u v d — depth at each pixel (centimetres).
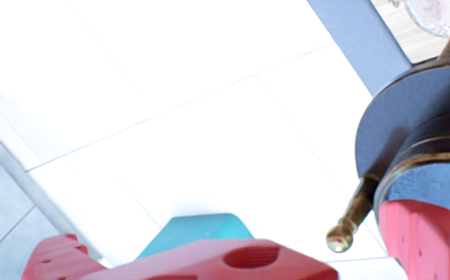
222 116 173.6
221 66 160.8
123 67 184.7
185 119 184.0
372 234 170.0
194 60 165.1
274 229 194.8
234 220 200.2
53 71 208.7
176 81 175.0
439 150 13.3
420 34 31.4
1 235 260.7
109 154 222.9
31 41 204.6
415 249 12.2
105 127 212.5
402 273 173.3
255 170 180.9
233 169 186.5
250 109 165.2
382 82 34.8
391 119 15.4
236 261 6.8
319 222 179.7
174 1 155.0
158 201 224.6
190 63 166.8
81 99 209.8
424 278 11.8
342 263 186.3
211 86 168.0
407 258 12.4
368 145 16.4
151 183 219.1
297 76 148.3
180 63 169.1
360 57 34.6
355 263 182.6
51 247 11.8
